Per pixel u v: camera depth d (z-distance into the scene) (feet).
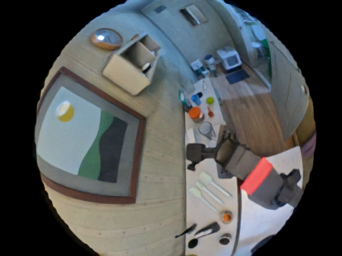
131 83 1.411
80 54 0.772
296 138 2.065
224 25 3.653
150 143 1.747
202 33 4.633
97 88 1.030
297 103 1.275
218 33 4.400
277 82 2.320
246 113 4.260
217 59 6.419
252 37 3.200
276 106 3.112
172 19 3.755
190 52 6.138
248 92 4.482
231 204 1.467
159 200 1.517
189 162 2.403
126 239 0.778
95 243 0.386
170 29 4.488
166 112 2.440
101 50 1.140
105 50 1.218
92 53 0.982
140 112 1.731
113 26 1.331
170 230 1.429
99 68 1.130
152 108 2.037
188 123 2.977
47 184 0.249
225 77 5.830
